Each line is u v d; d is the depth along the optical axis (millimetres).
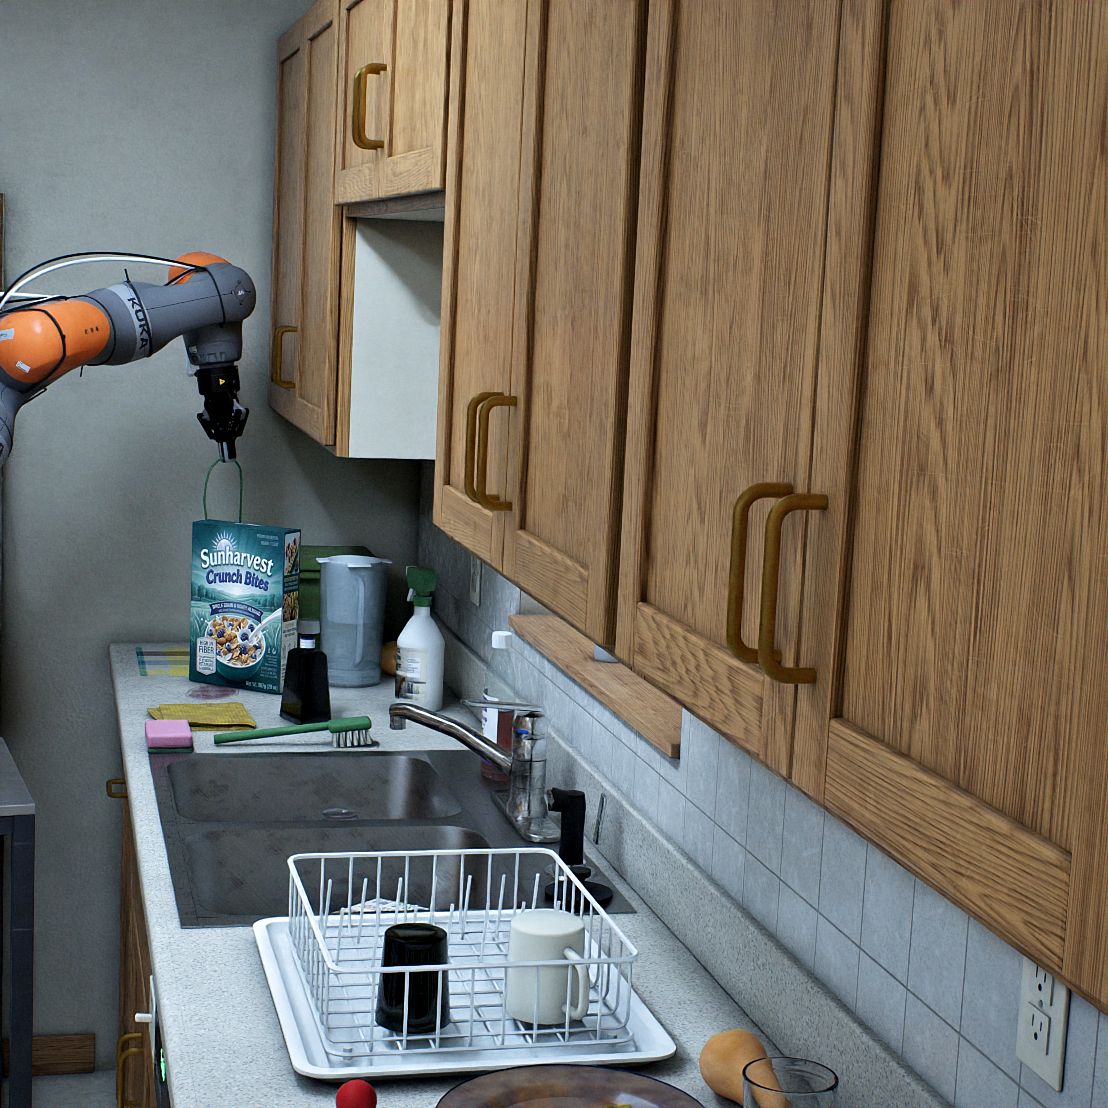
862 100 1083
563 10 1754
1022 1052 1559
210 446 4040
